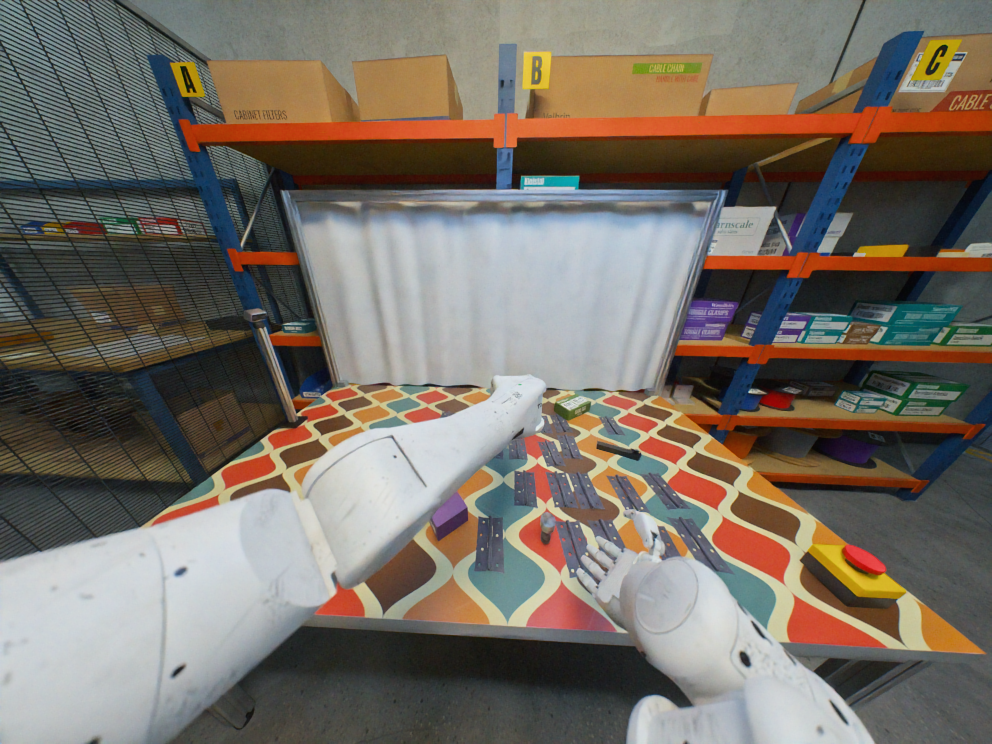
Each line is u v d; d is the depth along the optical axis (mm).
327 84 894
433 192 792
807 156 1043
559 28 1100
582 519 531
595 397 1033
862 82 800
